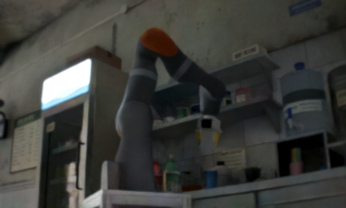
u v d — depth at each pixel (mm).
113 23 3874
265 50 2583
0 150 4730
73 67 2960
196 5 3215
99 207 1644
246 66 2538
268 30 2709
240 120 2651
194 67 2032
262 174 2456
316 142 2127
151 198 1597
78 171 2535
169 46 1977
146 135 1778
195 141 2859
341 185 1601
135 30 3624
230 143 2669
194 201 2032
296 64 2288
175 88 2851
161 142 3007
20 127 4506
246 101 2390
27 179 4151
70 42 4296
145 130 1777
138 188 1667
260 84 2640
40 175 2895
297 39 2545
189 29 3192
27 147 4288
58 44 4456
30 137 4299
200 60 3031
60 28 4530
